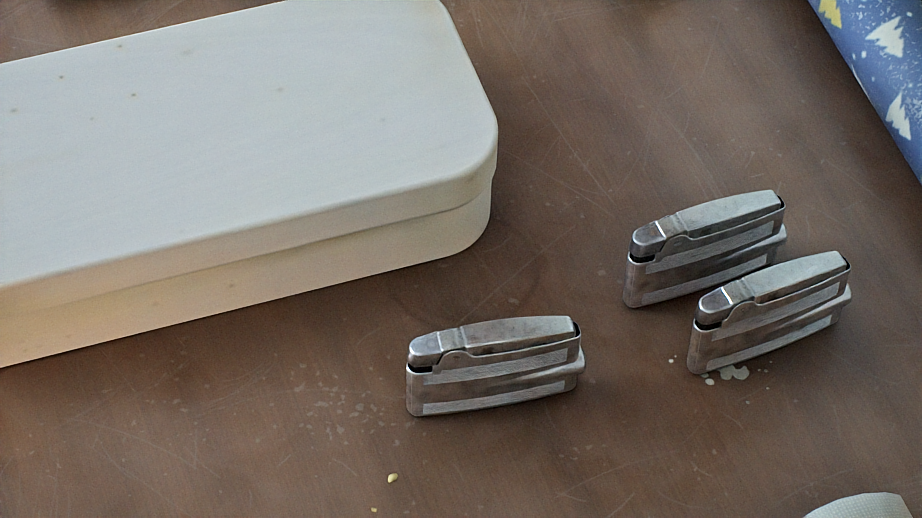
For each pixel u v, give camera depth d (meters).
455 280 0.952
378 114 0.936
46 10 1.040
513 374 0.897
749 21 1.044
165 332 0.933
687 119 1.007
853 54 1.001
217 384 0.919
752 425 0.911
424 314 0.941
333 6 0.972
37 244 0.893
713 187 0.985
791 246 0.966
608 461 0.900
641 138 1.000
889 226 0.973
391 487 0.891
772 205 0.926
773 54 1.032
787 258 0.962
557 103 1.012
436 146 0.927
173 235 0.897
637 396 0.919
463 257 0.959
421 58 0.955
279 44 0.959
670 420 0.912
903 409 0.917
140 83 0.944
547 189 0.982
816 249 0.965
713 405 0.917
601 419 0.912
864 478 0.897
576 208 0.976
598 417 0.912
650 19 1.043
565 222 0.972
